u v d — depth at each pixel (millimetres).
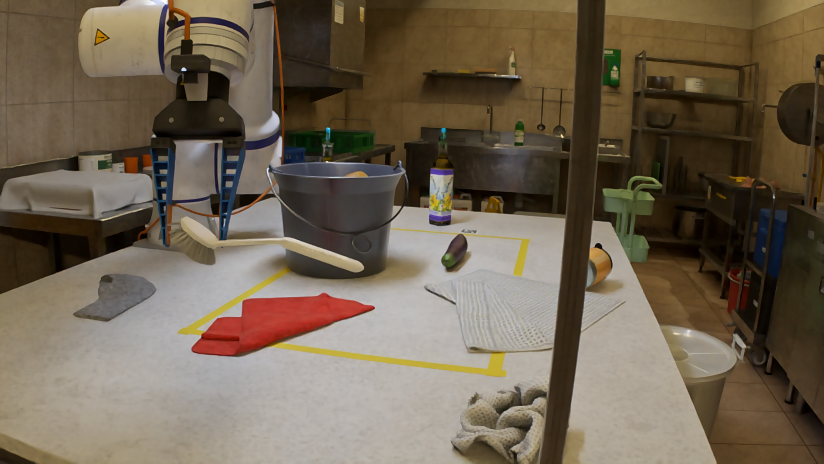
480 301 1178
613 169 5586
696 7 5106
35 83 2171
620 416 756
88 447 616
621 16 5282
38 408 682
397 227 1906
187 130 637
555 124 5626
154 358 874
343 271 1332
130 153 2852
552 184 5088
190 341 950
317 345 968
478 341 984
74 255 2526
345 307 1142
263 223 1896
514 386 770
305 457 649
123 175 2092
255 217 1987
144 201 2095
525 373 889
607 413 765
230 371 853
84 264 1348
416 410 770
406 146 5267
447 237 1789
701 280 4526
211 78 645
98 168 2416
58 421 660
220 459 630
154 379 806
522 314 1138
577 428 728
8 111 2043
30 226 1789
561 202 5759
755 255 3101
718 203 4277
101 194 1862
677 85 5293
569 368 466
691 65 5224
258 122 1476
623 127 5488
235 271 1359
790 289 2551
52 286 1169
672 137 5399
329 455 656
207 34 630
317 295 1218
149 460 610
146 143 3003
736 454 2081
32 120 2185
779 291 2693
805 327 2271
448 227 1933
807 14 3683
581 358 945
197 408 738
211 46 633
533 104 5634
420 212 2178
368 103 5983
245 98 1420
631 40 5308
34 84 2166
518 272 1438
